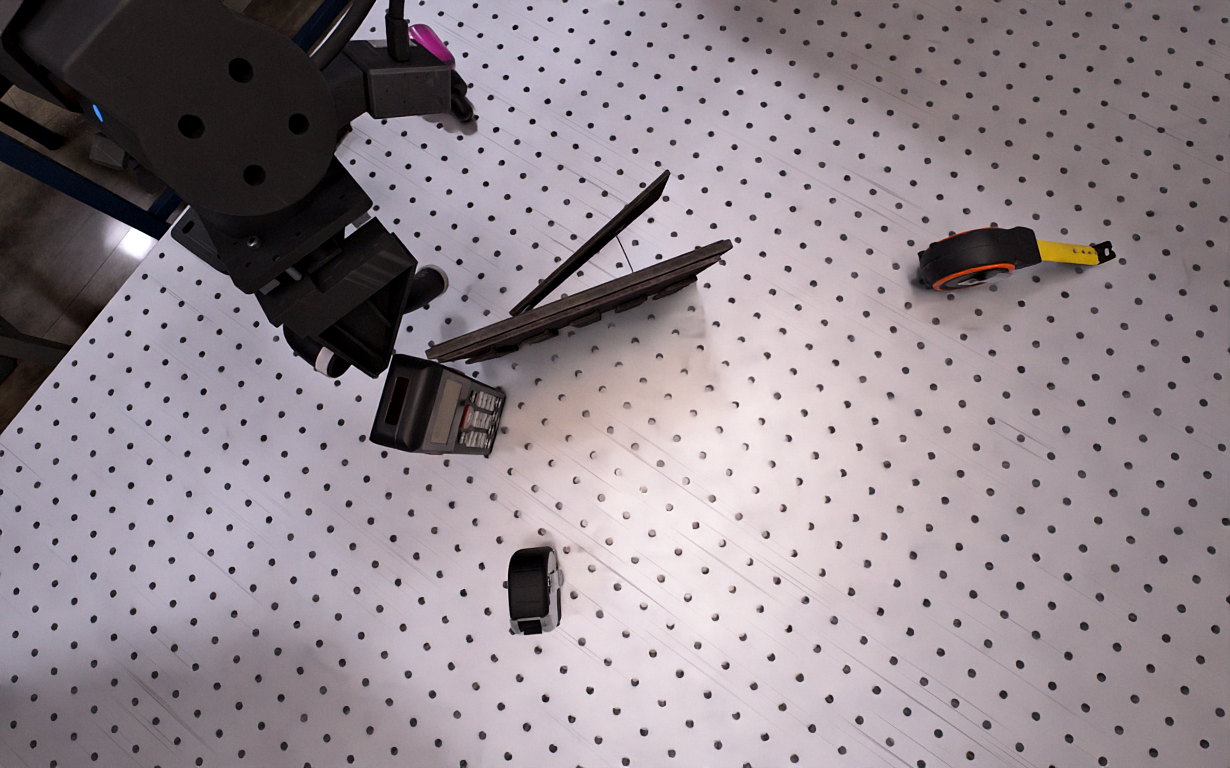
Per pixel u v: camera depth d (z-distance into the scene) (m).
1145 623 0.442
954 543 0.463
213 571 0.507
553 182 0.553
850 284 0.510
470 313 0.534
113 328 0.560
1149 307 0.486
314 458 0.519
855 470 0.480
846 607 0.461
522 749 0.460
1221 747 0.422
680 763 0.449
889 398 0.498
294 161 0.206
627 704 0.460
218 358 0.546
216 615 0.499
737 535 0.478
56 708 0.495
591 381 0.512
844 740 0.443
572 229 0.542
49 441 0.543
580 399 0.510
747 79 0.557
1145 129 0.516
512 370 0.520
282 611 0.496
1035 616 0.448
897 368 0.493
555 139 0.561
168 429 0.536
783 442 0.489
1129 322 0.485
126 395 0.546
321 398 0.530
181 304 0.563
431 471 0.508
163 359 0.550
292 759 0.472
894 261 0.511
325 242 0.297
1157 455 0.464
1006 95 0.533
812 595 0.464
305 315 0.288
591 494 0.494
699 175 0.542
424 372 0.349
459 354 0.371
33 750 0.490
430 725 0.469
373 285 0.301
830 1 0.566
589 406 0.508
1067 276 0.496
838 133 0.539
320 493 0.513
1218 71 0.521
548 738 0.460
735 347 0.508
